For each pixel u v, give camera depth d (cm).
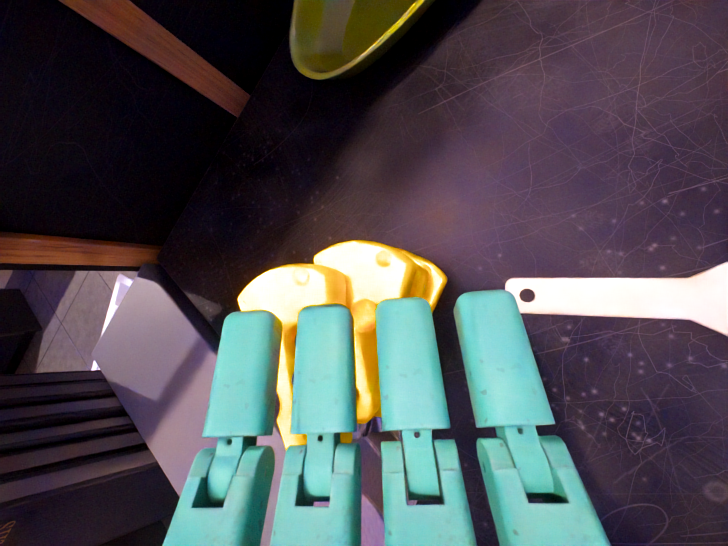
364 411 10.8
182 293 29.7
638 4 16.0
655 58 15.7
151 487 31.4
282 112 24.2
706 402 14.5
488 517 17.8
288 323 10.2
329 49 21.2
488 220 18.3
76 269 27.4
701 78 15.0
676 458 14.8
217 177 26.5
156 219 30.1
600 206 16.3
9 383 27.1
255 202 24.9
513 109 18.1
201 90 24.5
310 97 23.3
